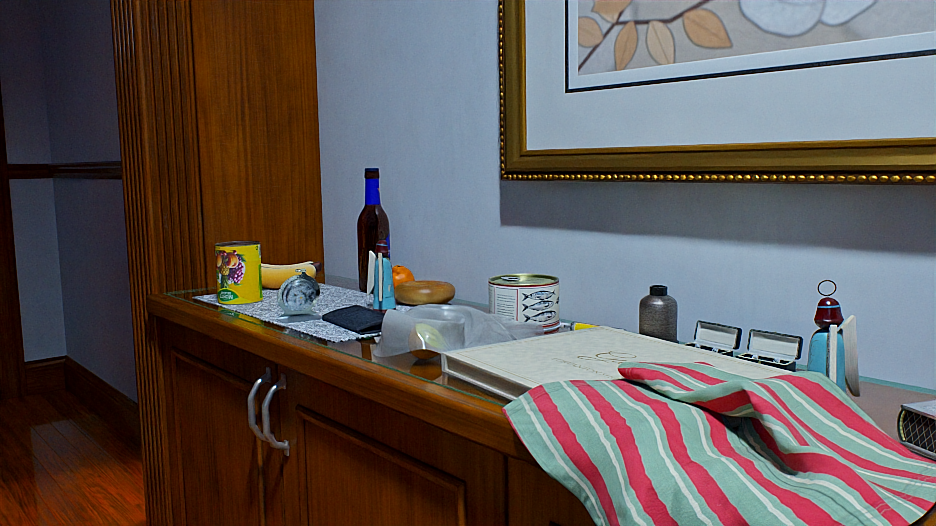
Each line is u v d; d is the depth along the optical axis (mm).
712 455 617
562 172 1107
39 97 3443
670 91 973
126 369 2908
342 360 956
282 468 1150
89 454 2760
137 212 1508
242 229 1587
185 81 1497
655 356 861
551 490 717
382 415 925
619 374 792
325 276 1707
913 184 761
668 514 570
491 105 1261
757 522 525
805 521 509
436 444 847
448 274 1386
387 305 1233
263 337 1102
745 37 894
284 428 1127
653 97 993
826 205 863
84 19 2916
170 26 1471
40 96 3445
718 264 972
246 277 1337
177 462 1472
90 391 3262
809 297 887
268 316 1231
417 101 1409
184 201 1514
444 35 1335
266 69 1593
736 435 653
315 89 1667
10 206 3385
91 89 2928
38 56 3428
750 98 893
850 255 848
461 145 1327
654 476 593
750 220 934
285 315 1210
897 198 806
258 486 1200
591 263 1130
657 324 966
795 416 634
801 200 884
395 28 1440
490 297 1127
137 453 2761
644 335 978
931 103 752
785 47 859
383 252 1227
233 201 1570
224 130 1547
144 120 1448
